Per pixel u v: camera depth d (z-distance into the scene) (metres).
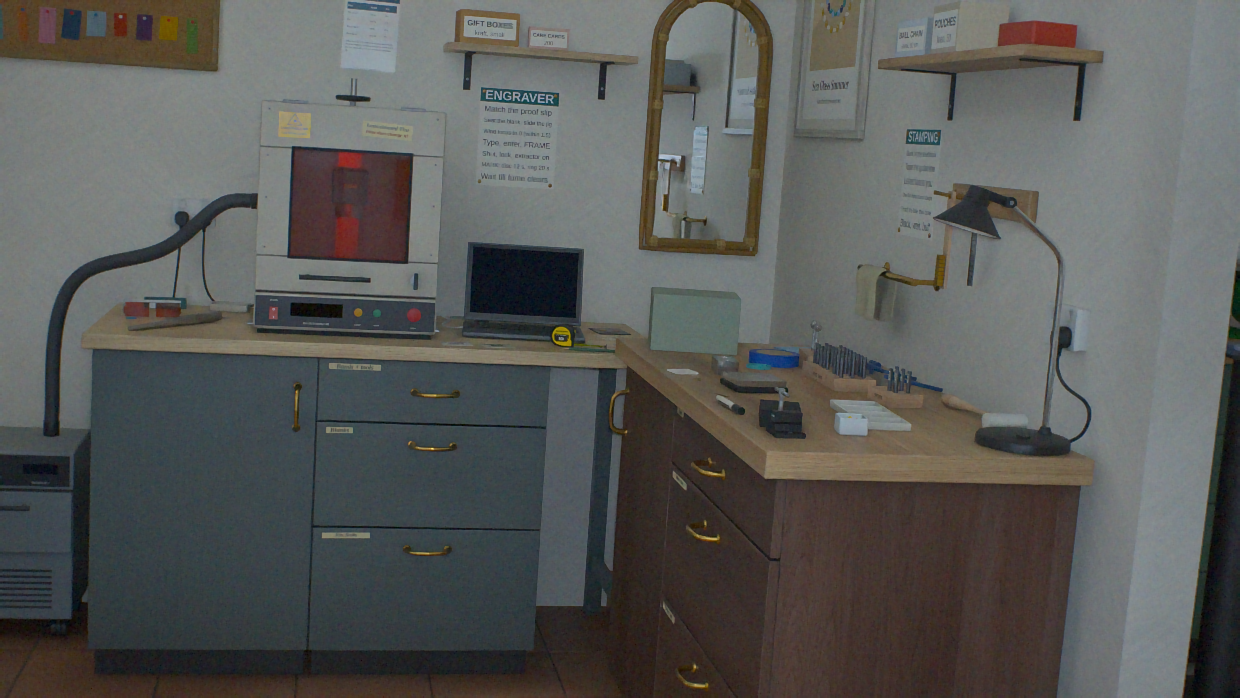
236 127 4.034
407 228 3.639
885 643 2.462
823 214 3.971
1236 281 4.424
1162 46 2.369
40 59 3.901
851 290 3.737
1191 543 2.409
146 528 3.526
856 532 2.424
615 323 4.276
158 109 3.988
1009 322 2.866
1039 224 2.761
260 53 4.018
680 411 3.037
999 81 2.950
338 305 3.626
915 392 2.886
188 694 3.529
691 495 2.921
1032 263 2.782
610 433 4.256
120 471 3.495
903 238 3.413
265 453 3.554
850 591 2.437
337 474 3.594
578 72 4.188
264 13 4.005
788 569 2.411
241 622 3.600
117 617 3.542
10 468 3.722
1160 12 2.378
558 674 3.842
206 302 4.084
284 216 3.581
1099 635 2.487
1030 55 2.523
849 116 3.761
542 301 4.012
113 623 3.542
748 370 3.202
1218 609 3.833
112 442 3.482
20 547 3.739
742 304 4.375
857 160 3.731
